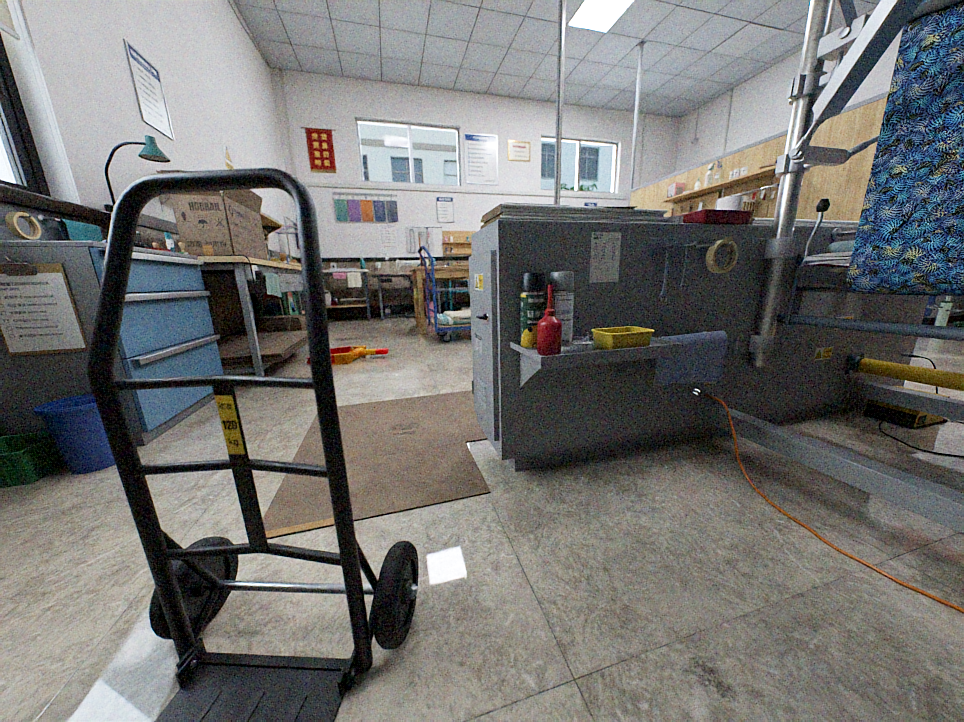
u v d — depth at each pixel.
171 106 2.464
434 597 0.665
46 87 1.527
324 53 4.742
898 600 0.632
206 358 1.788
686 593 0.658
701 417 1.197
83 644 0.596
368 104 5.456
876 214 0.860
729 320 1.142
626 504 0.920
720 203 1.077
